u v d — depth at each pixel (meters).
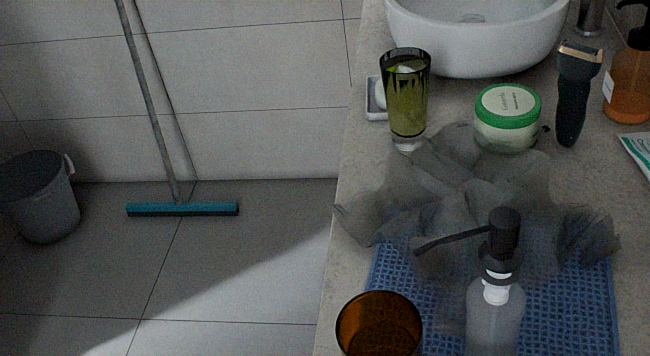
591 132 0.836
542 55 0.921
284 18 1.660
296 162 2.019
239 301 1.695
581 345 0.587
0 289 1.856
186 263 1.836
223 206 1.944
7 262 1.946
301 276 1.735
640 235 0.685
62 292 1.812
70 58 1.842
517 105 0.796
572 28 1.060
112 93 1.916
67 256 1.930
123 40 1.773
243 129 1.950
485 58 0.890
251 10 1.656
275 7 1.640
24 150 2.144
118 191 2.151
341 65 1.740
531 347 0.594
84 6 1.710
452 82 0.979
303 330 1.591
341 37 1.678
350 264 0.714
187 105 1.911
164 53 1.787
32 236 1.951
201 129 1.972
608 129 0.836
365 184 0.818
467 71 0.919
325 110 1.857
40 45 1.822
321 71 1.763
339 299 0.677
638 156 0.766
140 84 1.731
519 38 0.864
